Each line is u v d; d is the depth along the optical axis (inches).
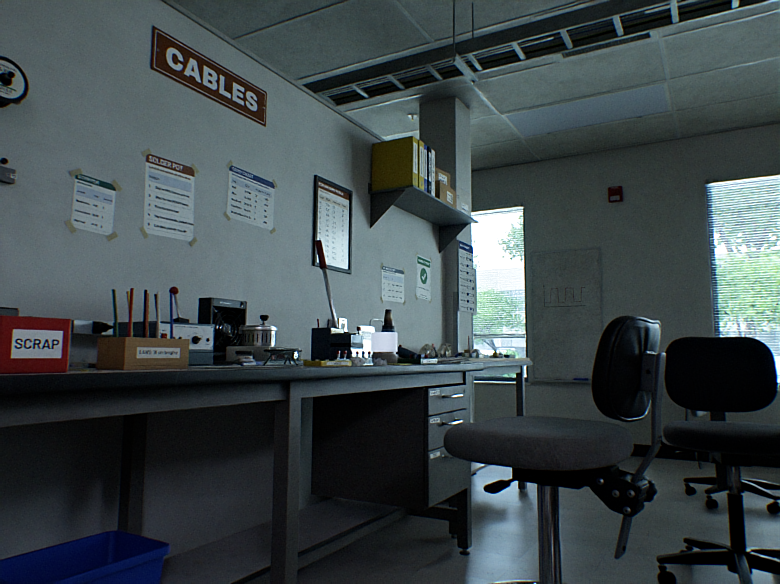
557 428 57.97
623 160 213.18
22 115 66.16
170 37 84.89
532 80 162.16
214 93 91.88
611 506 52.72
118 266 75.70
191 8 129.35
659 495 143.92
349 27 136.44
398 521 119.99
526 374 225.70
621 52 147.19
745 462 85.28
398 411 90.60
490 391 228.23
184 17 87.61
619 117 186.60
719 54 148.08
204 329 65.22
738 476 87.32
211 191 90.45
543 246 224.06
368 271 130.05
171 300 52.07
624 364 50.14
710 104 177.15
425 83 128.24
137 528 71.33
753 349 94.83
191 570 70.34
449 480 93.62
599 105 177.77
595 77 160.32
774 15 131.27
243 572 69.73
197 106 88.89
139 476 71.94
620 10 101.75
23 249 65.46
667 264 202.58
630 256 208.63
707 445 81.82
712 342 97.30
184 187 85.81
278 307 102.78
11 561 57.10
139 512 71.69
